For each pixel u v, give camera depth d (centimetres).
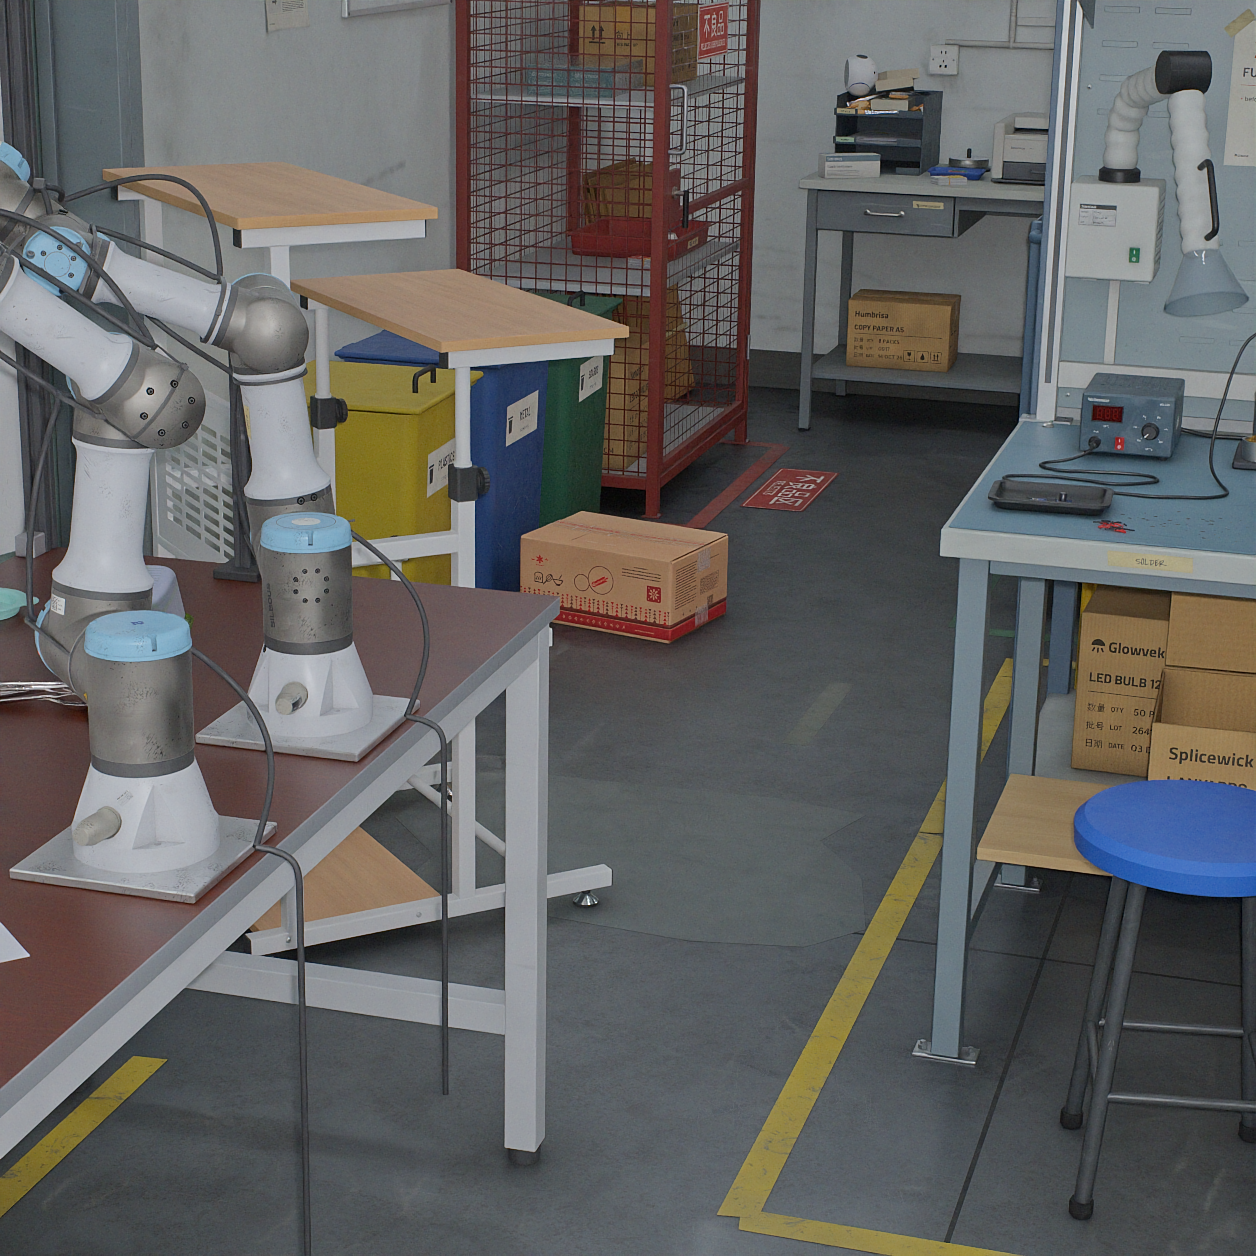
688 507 647.6
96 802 215.1
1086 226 367.9
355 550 361.4
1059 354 384.2
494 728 479.8
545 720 303.9
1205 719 386.3
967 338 776.5
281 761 244.4
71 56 460.2
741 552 606.1
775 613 557.0
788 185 779.5
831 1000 366.9
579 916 394.7
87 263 234.7
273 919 378.7
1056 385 385.5
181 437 211.6
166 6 474.8
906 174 729.6
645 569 531.8
